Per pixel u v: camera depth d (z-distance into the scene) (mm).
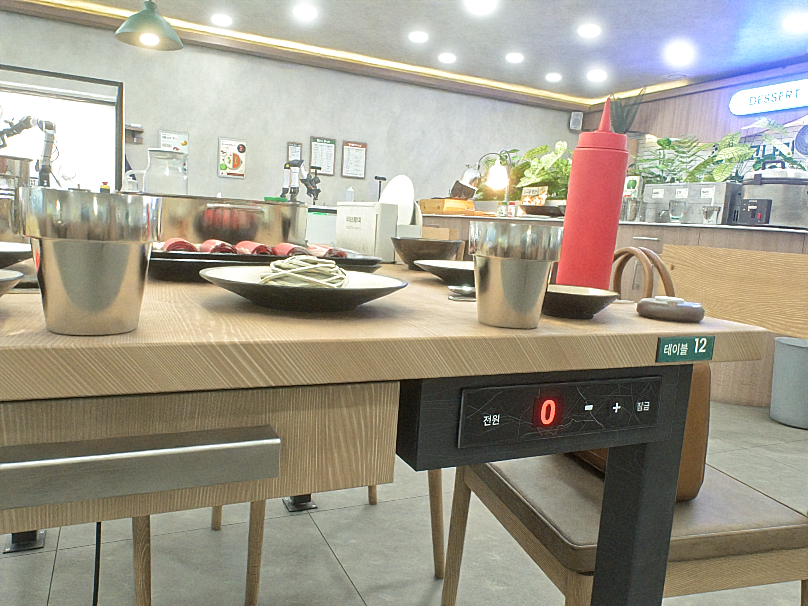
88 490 318
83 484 317
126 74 6593
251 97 7177
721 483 904
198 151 7016
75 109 4972
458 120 8376
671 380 532
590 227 591
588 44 6366
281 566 1405
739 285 1023
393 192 1174
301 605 1269
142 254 344
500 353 425
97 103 5009
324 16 6054
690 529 764
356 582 1363
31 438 326
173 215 816
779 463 2302
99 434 341
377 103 7846
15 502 304
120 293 336
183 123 6905
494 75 7917
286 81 7321
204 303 477
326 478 404
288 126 7409
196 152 7008
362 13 5889
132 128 6569
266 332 378
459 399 440
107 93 6543
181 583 1315
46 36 6238
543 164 5375
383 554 1485
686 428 805
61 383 311
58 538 1457
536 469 919
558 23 5792
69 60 6353
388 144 7992
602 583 619
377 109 7858
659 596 607
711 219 3199
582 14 5512
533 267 444
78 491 316
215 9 6069
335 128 7660
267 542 1503
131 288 342
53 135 4080
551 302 525
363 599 1303
